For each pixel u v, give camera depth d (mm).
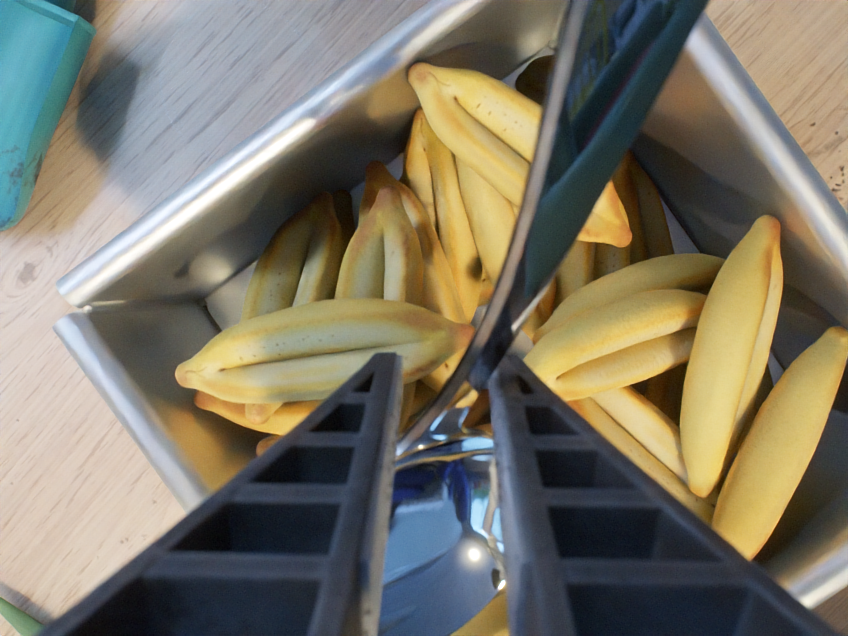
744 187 209
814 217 187
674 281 225
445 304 223
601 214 215
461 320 225
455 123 195
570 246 89
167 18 284
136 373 203
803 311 228
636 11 65
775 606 65
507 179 202
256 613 71
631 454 218
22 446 294
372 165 228
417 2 280
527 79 260
